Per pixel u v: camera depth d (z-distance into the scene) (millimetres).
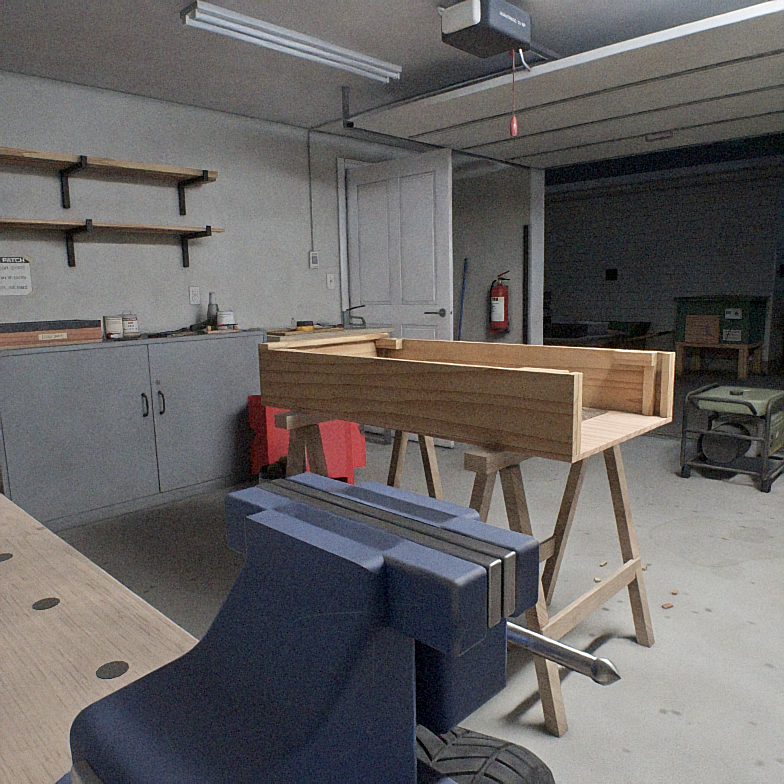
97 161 3303
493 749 735
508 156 4601
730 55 2590
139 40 2882
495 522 3072
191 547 2845
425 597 214
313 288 4768
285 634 239
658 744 1538
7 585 487
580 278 9445
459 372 1646
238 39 2771
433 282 4409
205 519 3200
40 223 3131
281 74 3415
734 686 1752
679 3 2610
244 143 4229
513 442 1557
